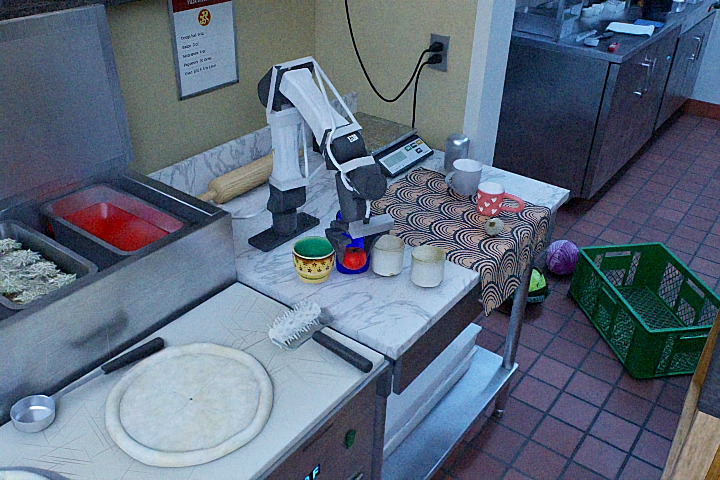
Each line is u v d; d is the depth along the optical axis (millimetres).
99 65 1457
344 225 1396
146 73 1944
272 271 1576
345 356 1295
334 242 1449
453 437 2055
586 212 3823
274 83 1454
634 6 4274
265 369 1289
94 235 1457
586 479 2223
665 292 3163
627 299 3095
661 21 3934
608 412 2487
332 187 1959
